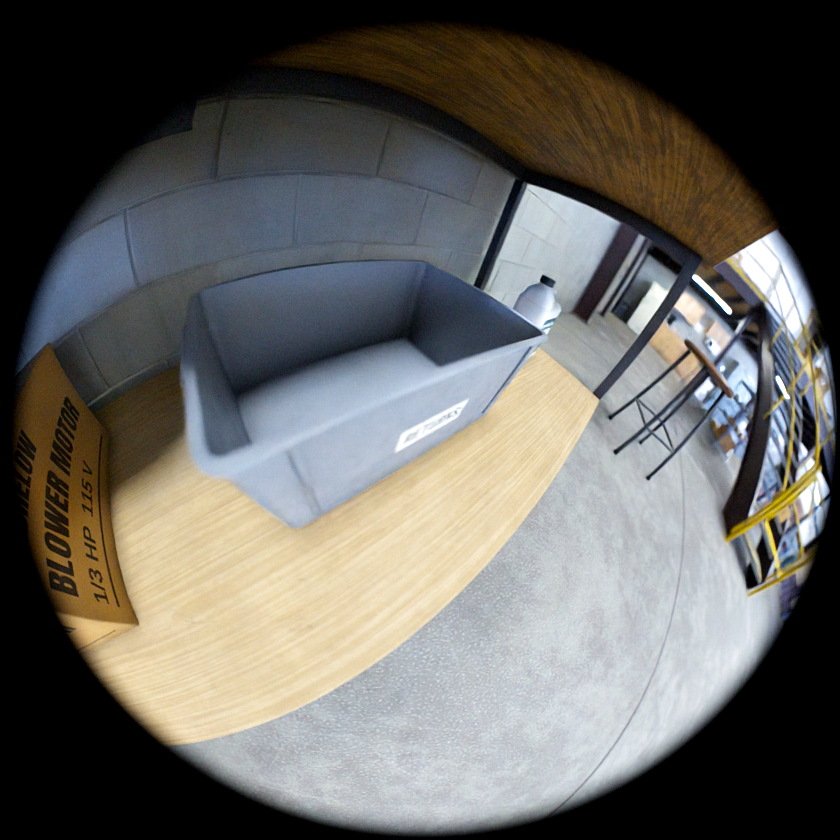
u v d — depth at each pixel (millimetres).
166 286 277
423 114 240
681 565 591
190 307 194
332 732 186
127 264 161
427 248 724
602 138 136
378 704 257
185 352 150
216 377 240
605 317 3810
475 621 415
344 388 463
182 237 233
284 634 195
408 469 394
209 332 269
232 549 238
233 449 191
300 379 449
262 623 193
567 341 1671
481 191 612
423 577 292
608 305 3572
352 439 202
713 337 3126
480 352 480
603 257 1894
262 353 380
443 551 322
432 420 304
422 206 568
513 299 1402
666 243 341
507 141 334
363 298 455
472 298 439
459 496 386
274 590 227
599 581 517
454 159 453
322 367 485
